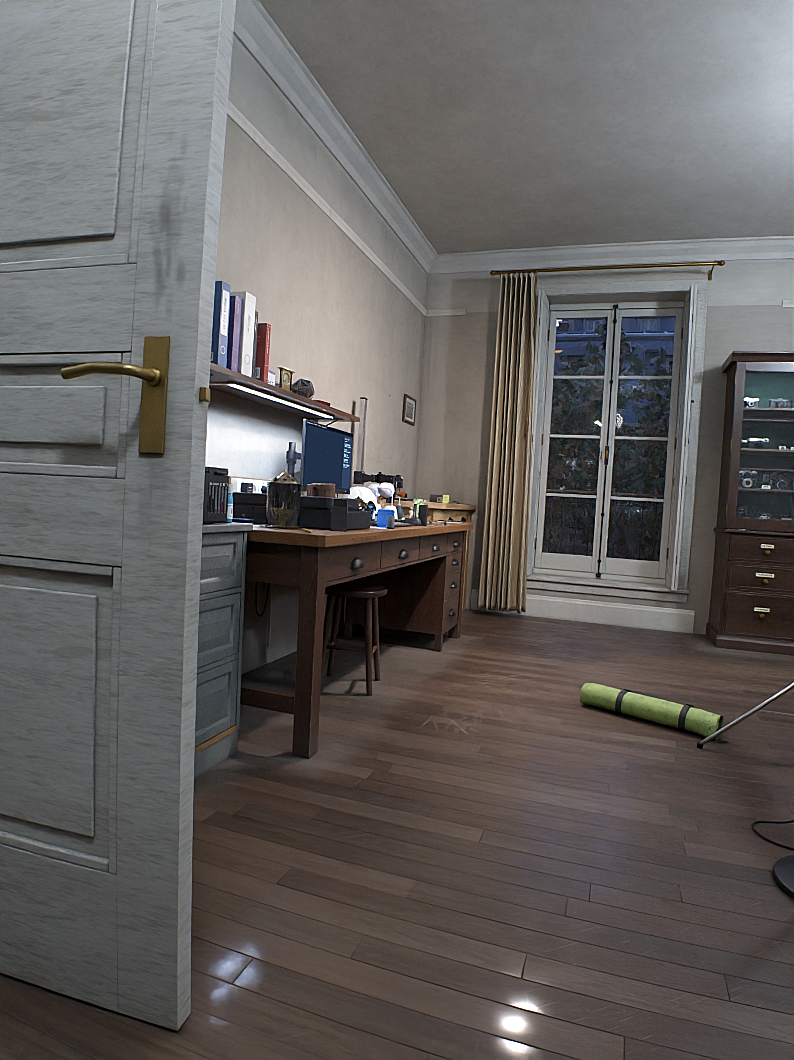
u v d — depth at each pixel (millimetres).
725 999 1051
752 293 4390
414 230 4537
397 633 4034
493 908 1300
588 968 1128
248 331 2330
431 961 1131
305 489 2839
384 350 4368
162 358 884
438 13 2456
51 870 966
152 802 917
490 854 1512
